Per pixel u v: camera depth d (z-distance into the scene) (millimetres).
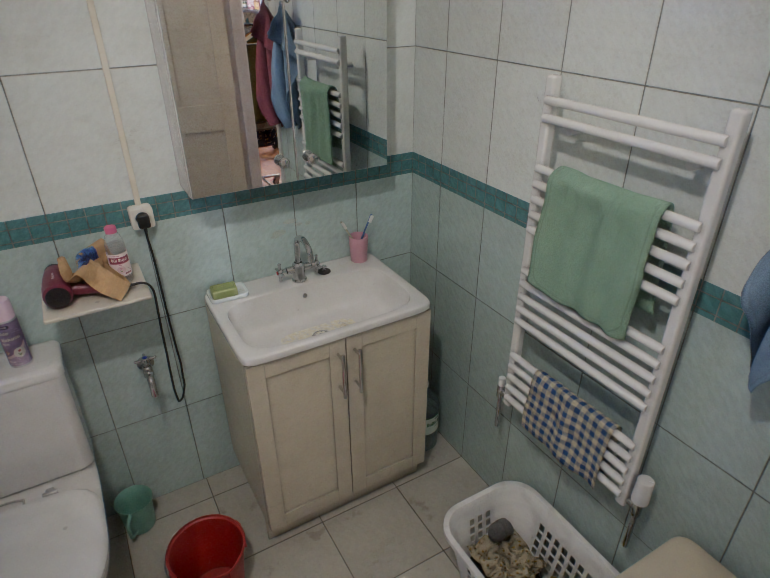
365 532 2073
